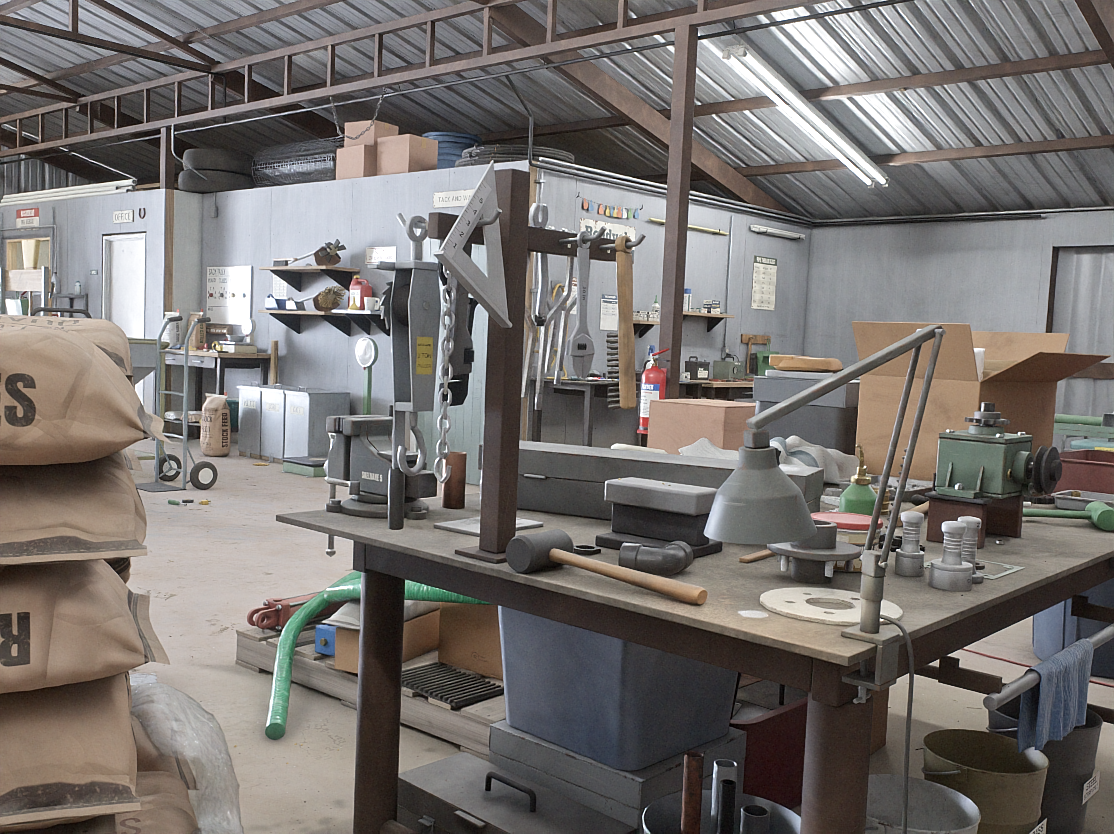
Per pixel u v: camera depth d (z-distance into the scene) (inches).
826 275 429.62
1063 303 377.48
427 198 339.80
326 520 80.71
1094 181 349.36
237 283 412.10
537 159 331.53
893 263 410.98
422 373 68.03
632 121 346.99
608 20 307.39
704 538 73.11
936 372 112.32
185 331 427.95
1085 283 372.61
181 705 129.85
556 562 66.74
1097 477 108.76
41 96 449.65
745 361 405.37
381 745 85.02
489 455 69.62
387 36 348.68
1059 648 161.60
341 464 86.84
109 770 51.28
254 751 116.79
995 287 385.96
